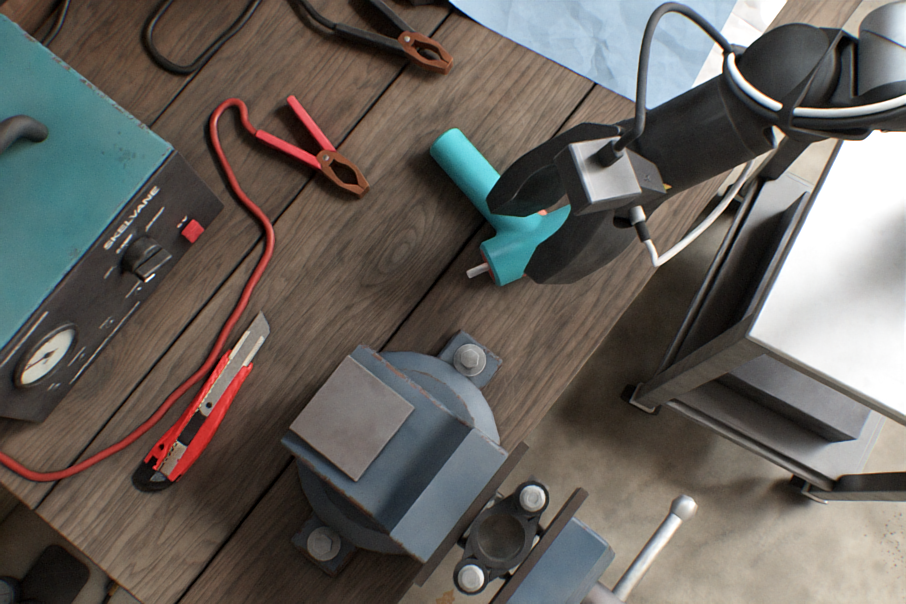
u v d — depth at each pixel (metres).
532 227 0.909
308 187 0.958
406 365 0.905
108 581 1.776
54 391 0.887
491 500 0.735
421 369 0.904
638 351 1.835
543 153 0.782
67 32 0.987
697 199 0.952
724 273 1.634
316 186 0.958
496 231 0.949
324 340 0.934
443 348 0.921
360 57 0.979
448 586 1.770
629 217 0.777
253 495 0.911
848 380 1.000
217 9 0.989
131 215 0.797
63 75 0.804
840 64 0.687
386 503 0.770
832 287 1.015
